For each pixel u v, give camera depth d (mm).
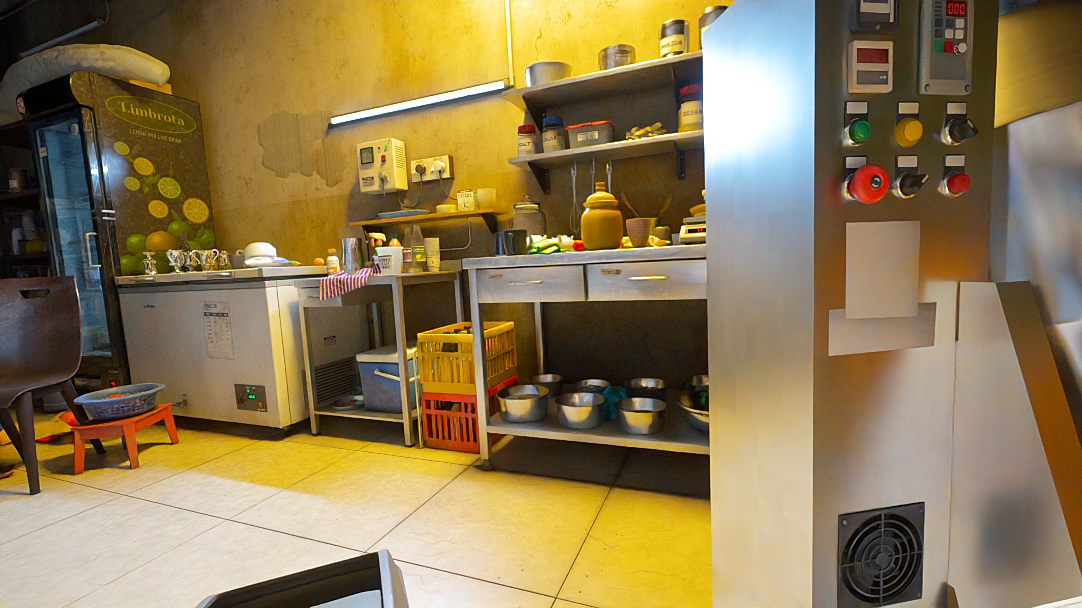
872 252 504
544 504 1577
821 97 479
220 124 3164
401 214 2519
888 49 481
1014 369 479
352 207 2818
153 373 2622
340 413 2287
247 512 1627
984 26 504
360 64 2683
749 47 575
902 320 519
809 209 494
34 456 1866
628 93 2146
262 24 2927
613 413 1848
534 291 1682
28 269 4312
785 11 510
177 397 2564
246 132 3081
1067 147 508
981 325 507
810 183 491
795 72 501
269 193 3063
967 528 536
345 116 2726
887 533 586
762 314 585
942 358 533
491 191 2461
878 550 551
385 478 1838
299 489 1782
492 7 2347
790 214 523
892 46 480
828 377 509
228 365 2374
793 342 533
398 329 2090
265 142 3024
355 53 2688
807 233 500
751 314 607
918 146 503
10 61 4045
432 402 2087
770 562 603
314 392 2351
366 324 2819
